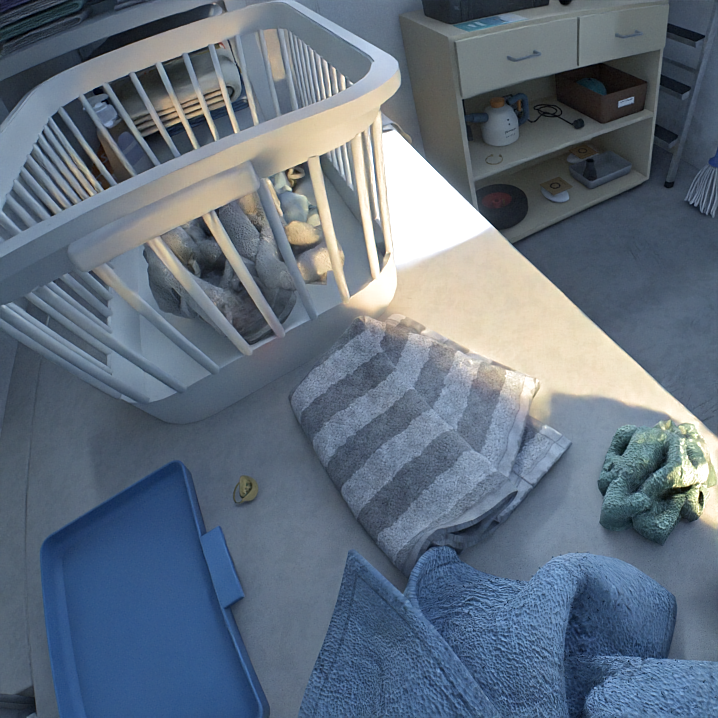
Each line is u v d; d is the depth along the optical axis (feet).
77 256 0.587
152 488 0.918
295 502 0.982
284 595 0.824
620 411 1.245
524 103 5.618
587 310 5.452
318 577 0.866
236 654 0.707
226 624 0.745
